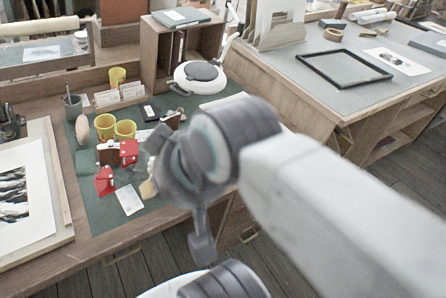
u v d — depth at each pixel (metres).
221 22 1.328
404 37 1.863
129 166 1.022
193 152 0.237
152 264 1.405
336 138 1.720
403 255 0.118
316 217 0.145
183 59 1.375
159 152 0.333
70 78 1.323
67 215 0.810
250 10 1.596
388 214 0.137
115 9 1.670
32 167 0.952
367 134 1.703
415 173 2.012
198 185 0.264
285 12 1.672
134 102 1.305
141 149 1.092
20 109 1.231
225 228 1.232
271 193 0.172
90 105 1.288
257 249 1.500
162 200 0.919
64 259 0.754
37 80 1.249
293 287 1.365
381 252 0.120
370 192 0.149
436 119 2.138
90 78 1.375
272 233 0.180
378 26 2.001
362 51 1.636
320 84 1.306
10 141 1.046
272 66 1.417
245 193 0.199
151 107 1.282
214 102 1.344
